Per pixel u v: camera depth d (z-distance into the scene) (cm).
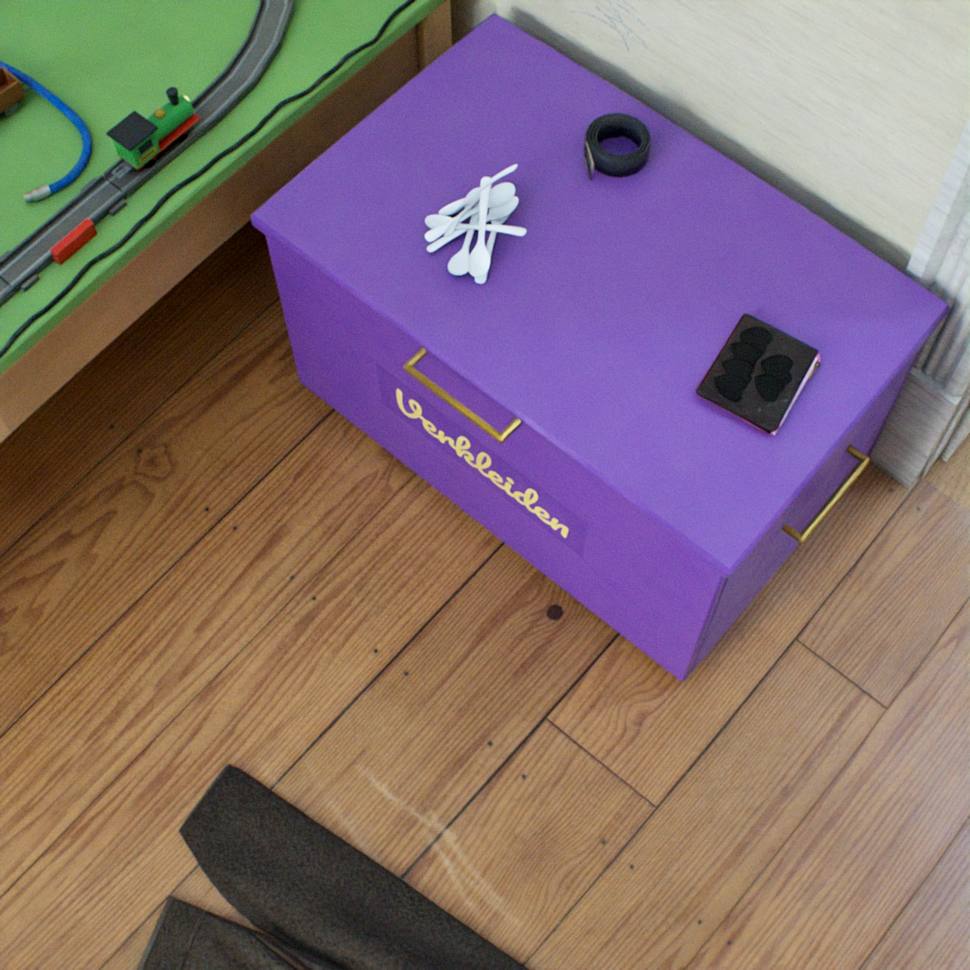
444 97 174.0
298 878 171.8
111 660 185.9
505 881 173.0
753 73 161.6
